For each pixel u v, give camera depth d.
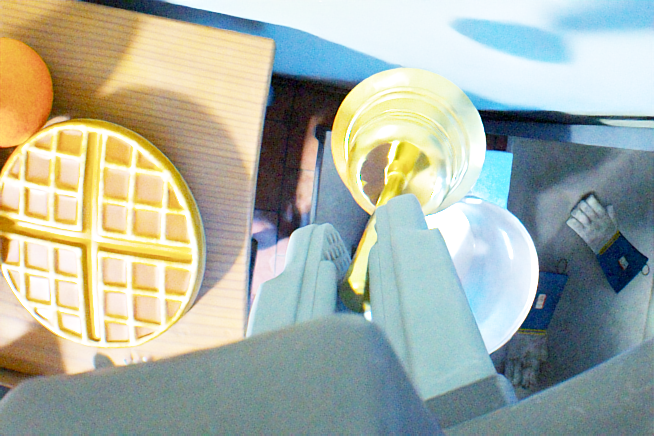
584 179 1.258
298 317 0.068
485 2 0.229
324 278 0.080
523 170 1.165
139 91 0.280
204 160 0.302
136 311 0.234
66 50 0.251
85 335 0.209
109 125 0.243
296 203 1.098
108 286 0.226
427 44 0.367
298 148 1.115
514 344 1.095
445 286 0.070
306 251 0.090
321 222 0.716
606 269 1.261
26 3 0.233
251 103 0.324
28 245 0.198
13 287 0.185
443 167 0.168
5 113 0.181
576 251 1.229
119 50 0.274
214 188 0.304
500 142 1.406
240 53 0.322
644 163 1.377
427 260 0.078
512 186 1.146
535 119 1.386
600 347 1.251
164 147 0.287
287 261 0.088
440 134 0.177
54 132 0.218
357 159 0.163
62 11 0.250
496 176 0.885
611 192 1.304
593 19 0.235
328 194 0.727
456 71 0.513
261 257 1.037
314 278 0.079
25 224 0.201
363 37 0.369
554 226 1.199
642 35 0.254
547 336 1.148
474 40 0.328
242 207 0.313
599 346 1.249
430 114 0.186
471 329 0.059
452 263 0.079
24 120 0.195
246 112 0.321
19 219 0.197
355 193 0.165
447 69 0.506
